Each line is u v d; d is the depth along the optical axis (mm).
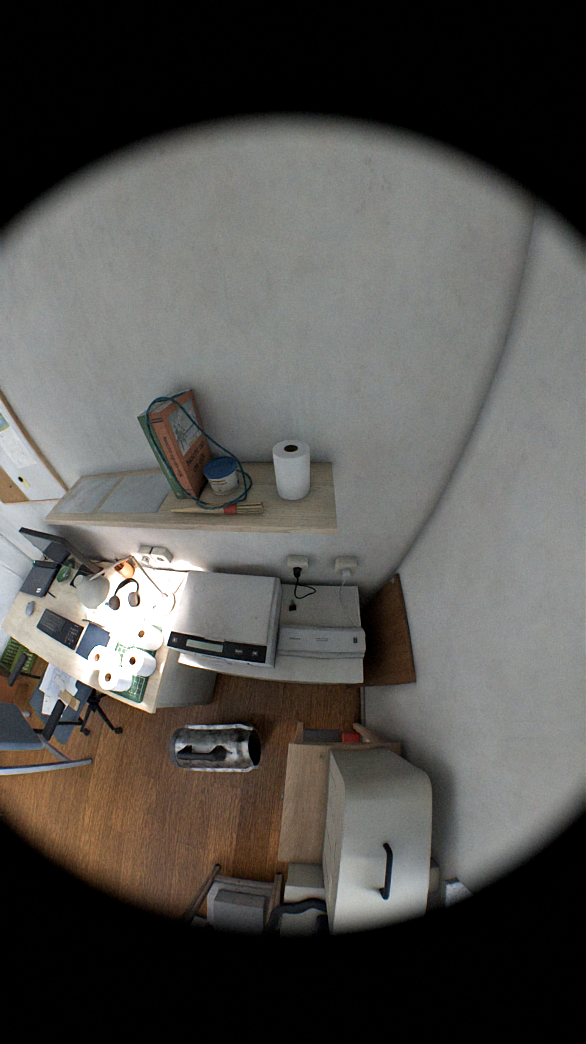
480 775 225
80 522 474
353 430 472
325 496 460
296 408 446
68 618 892
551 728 143
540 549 247
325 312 295
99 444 531
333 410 441
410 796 267
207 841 592
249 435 505
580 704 118
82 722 759
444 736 383
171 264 226
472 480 437
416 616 695
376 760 442
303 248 215
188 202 146
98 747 906
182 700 879
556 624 196
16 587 1356
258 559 941
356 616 929
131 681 711
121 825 562
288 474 409
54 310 238
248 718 1153
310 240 204
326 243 205
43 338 278
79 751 850
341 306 284
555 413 198
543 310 155
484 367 308
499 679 283
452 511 526
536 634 230
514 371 259
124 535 912
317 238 200
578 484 177
